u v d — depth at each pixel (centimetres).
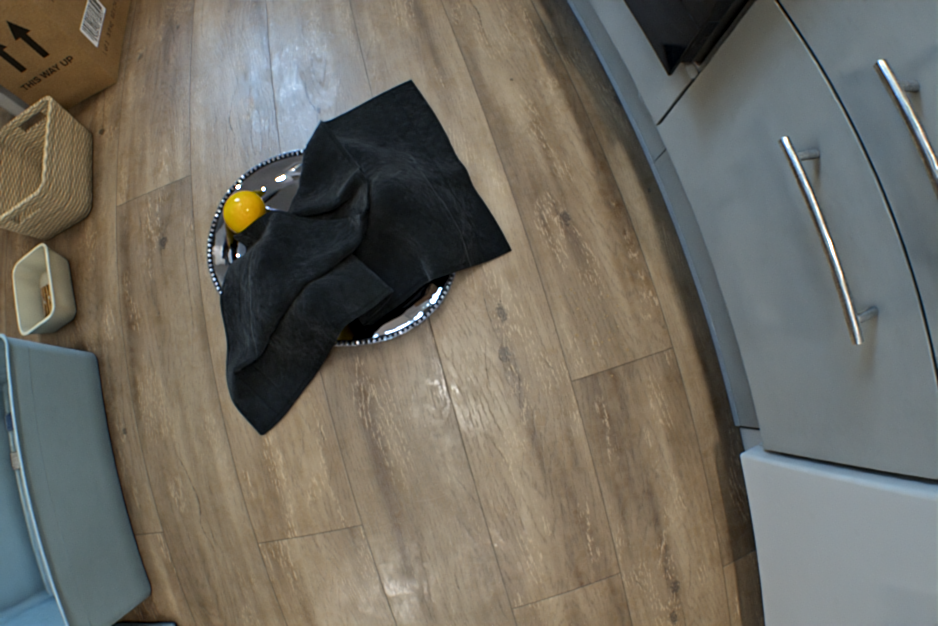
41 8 48.5
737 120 40.8
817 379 38.2
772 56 32.3
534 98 74.4
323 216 68.3
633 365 66.6
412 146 71.3
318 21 77.4
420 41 76.4
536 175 71.7
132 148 72.3
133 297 67.1
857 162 27.3
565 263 69.2
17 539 54.1
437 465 63.7
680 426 65.0
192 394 64.6
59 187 59.5
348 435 64.2
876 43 21.1
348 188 65.1
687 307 68.4
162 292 67.4
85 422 57.2
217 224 66.9
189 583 58.9
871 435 31.0
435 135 72.2
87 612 41.8
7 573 48.5
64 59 61.8
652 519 62.4
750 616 58.9
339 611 59.2
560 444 64.5
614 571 60.9
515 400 65.5
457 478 63.4
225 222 63.9
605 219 70.6
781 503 45.0
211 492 62.0
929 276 22.7
